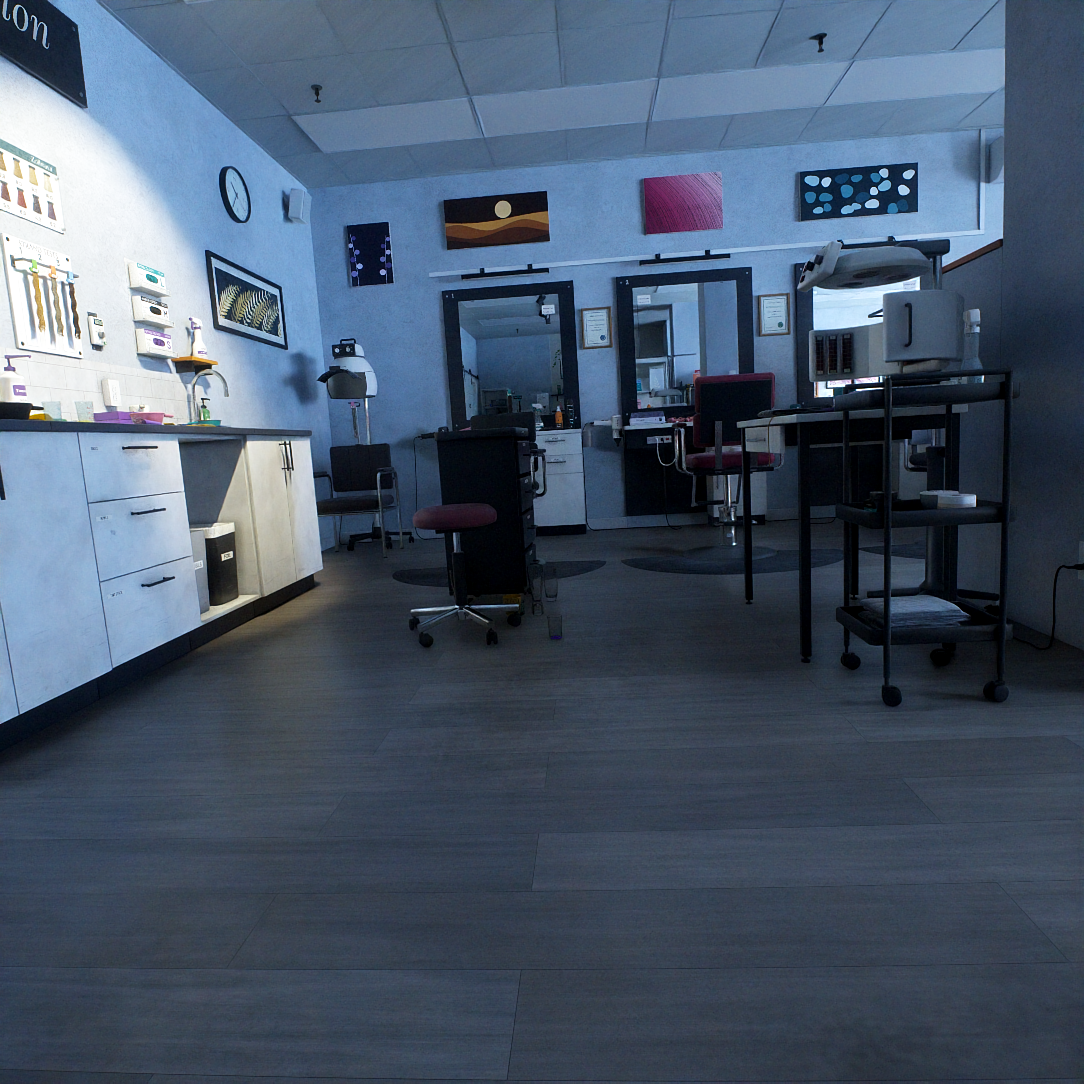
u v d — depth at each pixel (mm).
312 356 5732
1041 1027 850
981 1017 871
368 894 1203
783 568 3767
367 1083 836
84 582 2194
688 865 1230
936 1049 831
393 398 5978
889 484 1795
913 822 1315
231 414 4374
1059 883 1112
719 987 951
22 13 2774
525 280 5768
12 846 1422
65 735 2018
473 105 4550
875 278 2486
